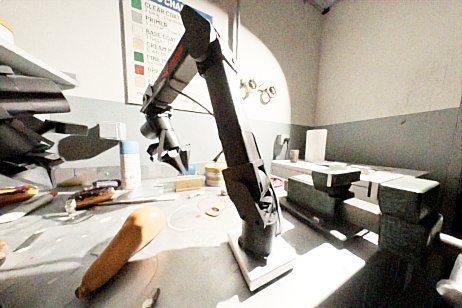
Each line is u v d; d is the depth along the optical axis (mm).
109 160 538
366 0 772
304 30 940
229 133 179
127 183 443
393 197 163
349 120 860
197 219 279
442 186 551
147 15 538
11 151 182
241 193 159
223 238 224
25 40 418
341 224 246
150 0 538
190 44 196
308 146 787
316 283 153
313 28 978
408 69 631
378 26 726
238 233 213
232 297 137
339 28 908
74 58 467
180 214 298
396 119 669
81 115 490
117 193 415
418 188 156
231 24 703
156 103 321
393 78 677
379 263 207
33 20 420
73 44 463
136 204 343
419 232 154
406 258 163
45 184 231
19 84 174
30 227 243
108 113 522
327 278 159
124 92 537
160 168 598
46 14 431
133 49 530
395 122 672
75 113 482
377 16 729
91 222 262
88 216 283
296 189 325
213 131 720
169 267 170
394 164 677
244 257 168
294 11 883
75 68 471
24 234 225
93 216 283
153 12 546
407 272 541
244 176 165
